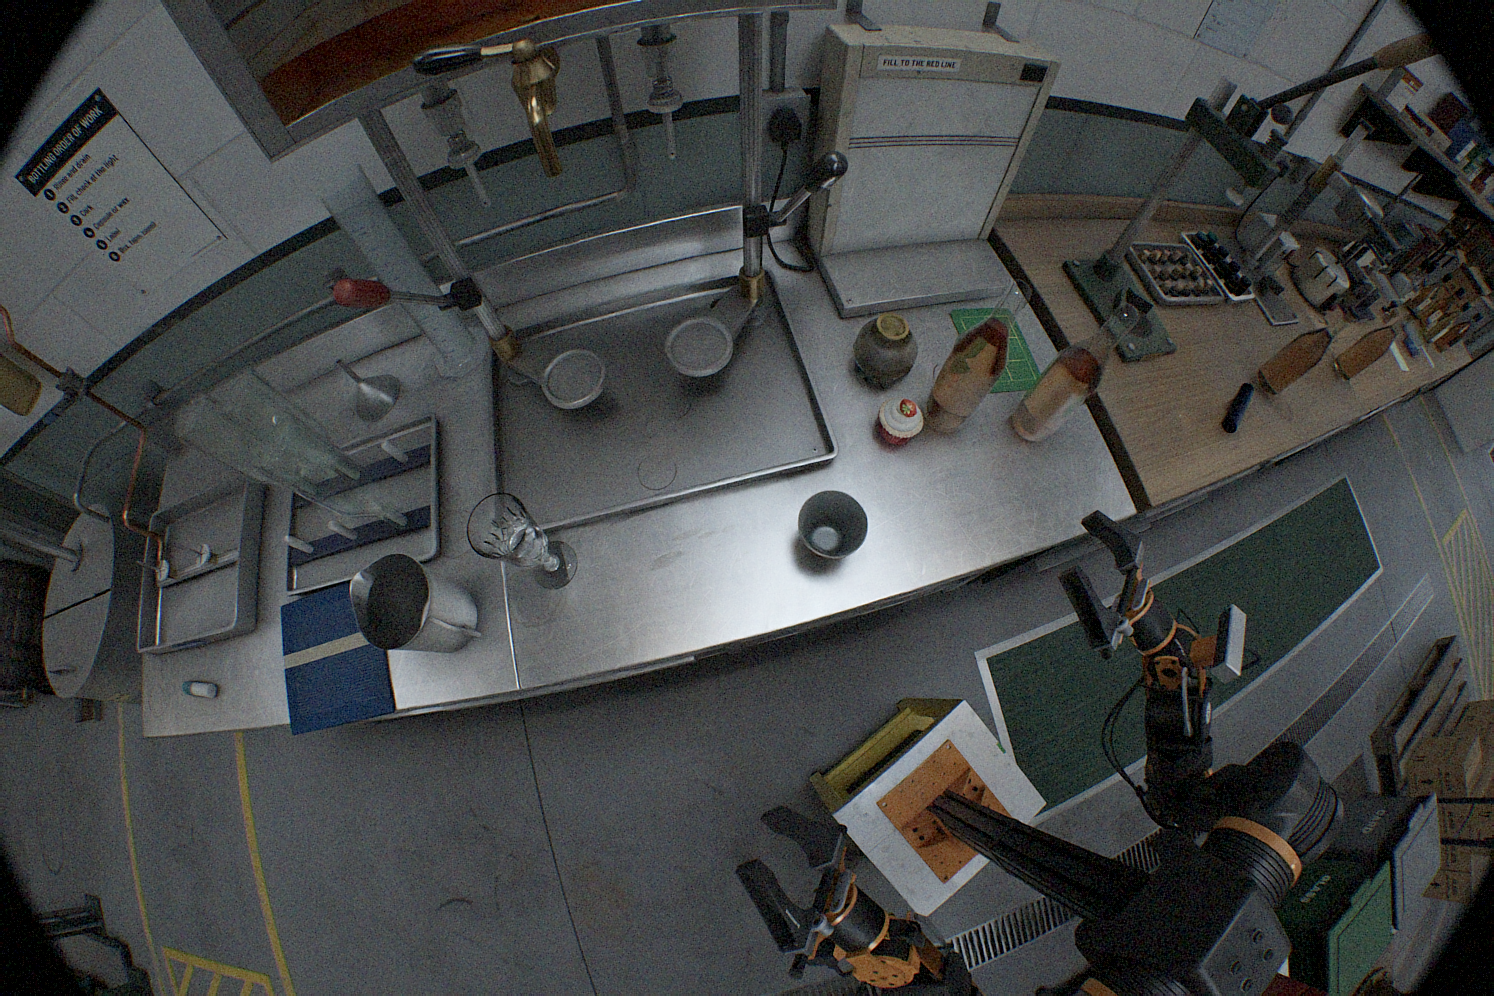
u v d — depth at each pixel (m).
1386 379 0.859
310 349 0.761
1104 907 0.347
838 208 0.756
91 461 0.691
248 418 0.805
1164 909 0.270
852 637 1.494
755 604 0.677
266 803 1.241
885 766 0.972
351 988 1.020
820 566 0.694
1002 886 1.208
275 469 0.759
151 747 1.250
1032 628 1.489
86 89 0.195
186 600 0.657
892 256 0.858
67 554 0.605
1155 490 0.729
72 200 0.283
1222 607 1.477
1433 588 1.418
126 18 0.170
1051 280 0.889
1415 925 0.768
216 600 0.660
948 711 0.998
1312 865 0.836
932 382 0.797
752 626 0.667
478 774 1.343
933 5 0.528
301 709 0.601
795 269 0.883
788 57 0.595
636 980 1.127
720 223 0.835
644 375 0.795
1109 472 0.741
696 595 0.682
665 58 0.327
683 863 1.266
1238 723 1.322
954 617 1.508
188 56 0.264
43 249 0.295
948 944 0.392
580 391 0.708
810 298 0.858
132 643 0.668
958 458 0.749
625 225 0.797
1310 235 1.074
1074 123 0.751
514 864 1.248
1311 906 0.694
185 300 0.555
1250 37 0.491
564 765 1.363
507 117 0.572
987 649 1.469
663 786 1.347
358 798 1.286
